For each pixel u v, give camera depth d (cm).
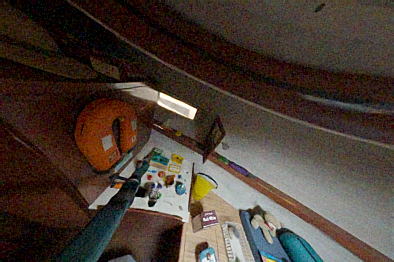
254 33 31.5
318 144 85.9
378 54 29.6
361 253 84.2
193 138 115.3
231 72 35.6
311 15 27.2
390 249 91.1
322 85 32.4
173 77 99.8
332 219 95.7
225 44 33.6
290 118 39.3
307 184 94.5
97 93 43.9
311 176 92.4
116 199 35.2
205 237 92.5
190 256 81.8
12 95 29.2
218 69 36.3
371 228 90.7
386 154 80.0
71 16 74.9
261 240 101.1
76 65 49.3
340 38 29.2
